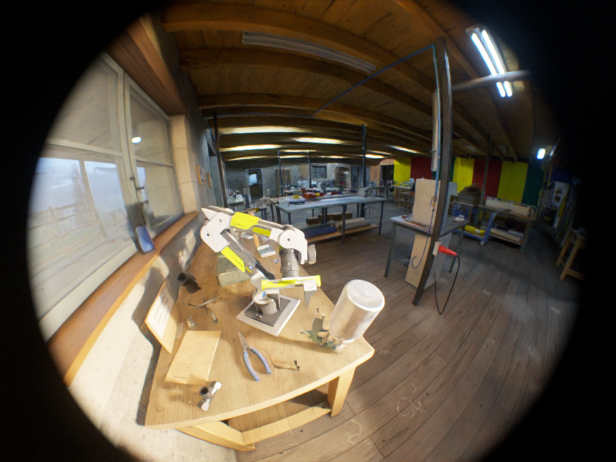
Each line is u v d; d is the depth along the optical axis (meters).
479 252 2.528
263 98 2.145
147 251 0.621
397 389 0.873
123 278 0.419
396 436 0.588
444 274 2.072
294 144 5.887
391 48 1.047
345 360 0.422
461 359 0.931
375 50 1.063
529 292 1.287
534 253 2.116
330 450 0.577
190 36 0.716
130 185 0.614
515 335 0.900
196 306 0.632
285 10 0.667
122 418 0.170
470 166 5.938
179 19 0.456
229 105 2.011
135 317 0.386
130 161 0.610
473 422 0.493
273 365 0.417
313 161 11.606
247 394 0.330
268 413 0.671
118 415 0.165
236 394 0.327
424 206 1.559
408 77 1.316
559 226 2.623
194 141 1.675
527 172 3.612
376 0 0.461
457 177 6.750
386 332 1.372
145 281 0.504
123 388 0.223
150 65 0.467
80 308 0.250
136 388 0.265
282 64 1.267
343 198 3.499
